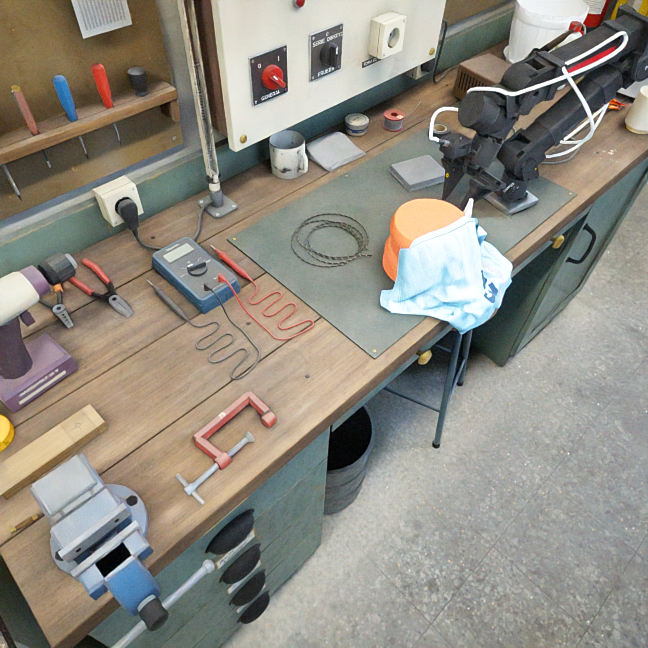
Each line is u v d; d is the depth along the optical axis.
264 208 1.189
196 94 0.978
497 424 1.865
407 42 1.235
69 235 1.043
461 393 1.943
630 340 2.122
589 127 1.432
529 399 1.934
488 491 1.708
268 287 1.029
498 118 0.978
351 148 1.330
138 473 0.781
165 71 0.991
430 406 1.690
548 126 1.072
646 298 2.272
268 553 1.158
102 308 0.984
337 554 1.573
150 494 0.761
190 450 0.806
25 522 0.728
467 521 1.645
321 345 0.940
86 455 0.798
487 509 1.670
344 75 1.149
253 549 1.047
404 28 1.138
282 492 0.987
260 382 0.887
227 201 1.189
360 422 1.601
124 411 0.847
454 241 0.946
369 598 1.500
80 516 0.616
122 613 0.789
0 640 0.662
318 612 1.475
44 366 0.845
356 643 1.430
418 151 1.338
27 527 0.733
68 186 0.987
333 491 1.512
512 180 1.148
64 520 0.613
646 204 2.690
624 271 2.375
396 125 1.390
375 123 1.427
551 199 1.222
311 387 0.883
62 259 0.790
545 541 1.612
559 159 1.332
